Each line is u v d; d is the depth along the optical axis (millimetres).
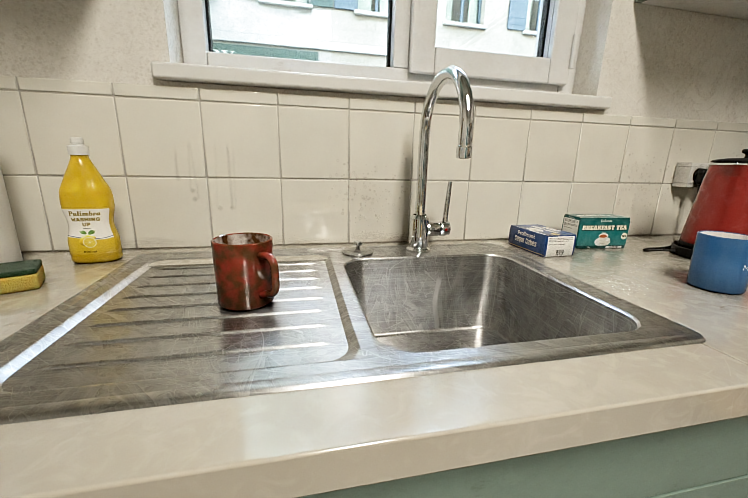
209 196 759
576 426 298
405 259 738
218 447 249
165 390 303
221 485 236
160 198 737
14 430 259
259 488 244
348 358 359
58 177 688
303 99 749
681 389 327
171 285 558
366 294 734
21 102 647
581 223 841
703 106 984
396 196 849
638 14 873
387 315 753
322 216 821
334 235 839
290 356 371
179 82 697
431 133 828
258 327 432
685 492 427
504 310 766
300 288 560
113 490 220
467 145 548
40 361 351
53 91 653
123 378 328
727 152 1038
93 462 234
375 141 805
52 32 635
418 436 264
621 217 856
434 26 834
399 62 858
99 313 458
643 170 988
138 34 663
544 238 766
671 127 975
